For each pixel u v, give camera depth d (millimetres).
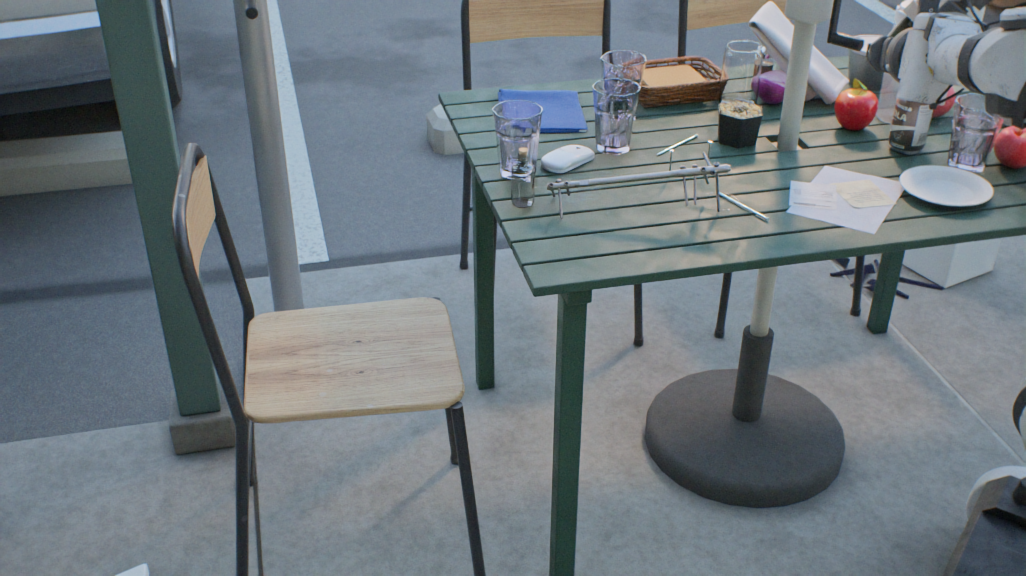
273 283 2567
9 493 2369
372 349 2026
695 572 2169
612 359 2773
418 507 2327
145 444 2504
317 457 2464
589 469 2426
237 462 1871
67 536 2260
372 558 2205
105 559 2206
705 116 2207
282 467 2436
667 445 2412
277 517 2304
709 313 2948
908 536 2249
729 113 2057
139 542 2245
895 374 2715
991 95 1321
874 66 1727
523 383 2691
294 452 2478
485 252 2463
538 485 2383
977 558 1938
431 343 2041
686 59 2350
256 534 2268
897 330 2879
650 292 3038
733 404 2447
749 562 2191
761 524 2280
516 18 2777
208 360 2382
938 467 2426
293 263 2544
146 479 2405
